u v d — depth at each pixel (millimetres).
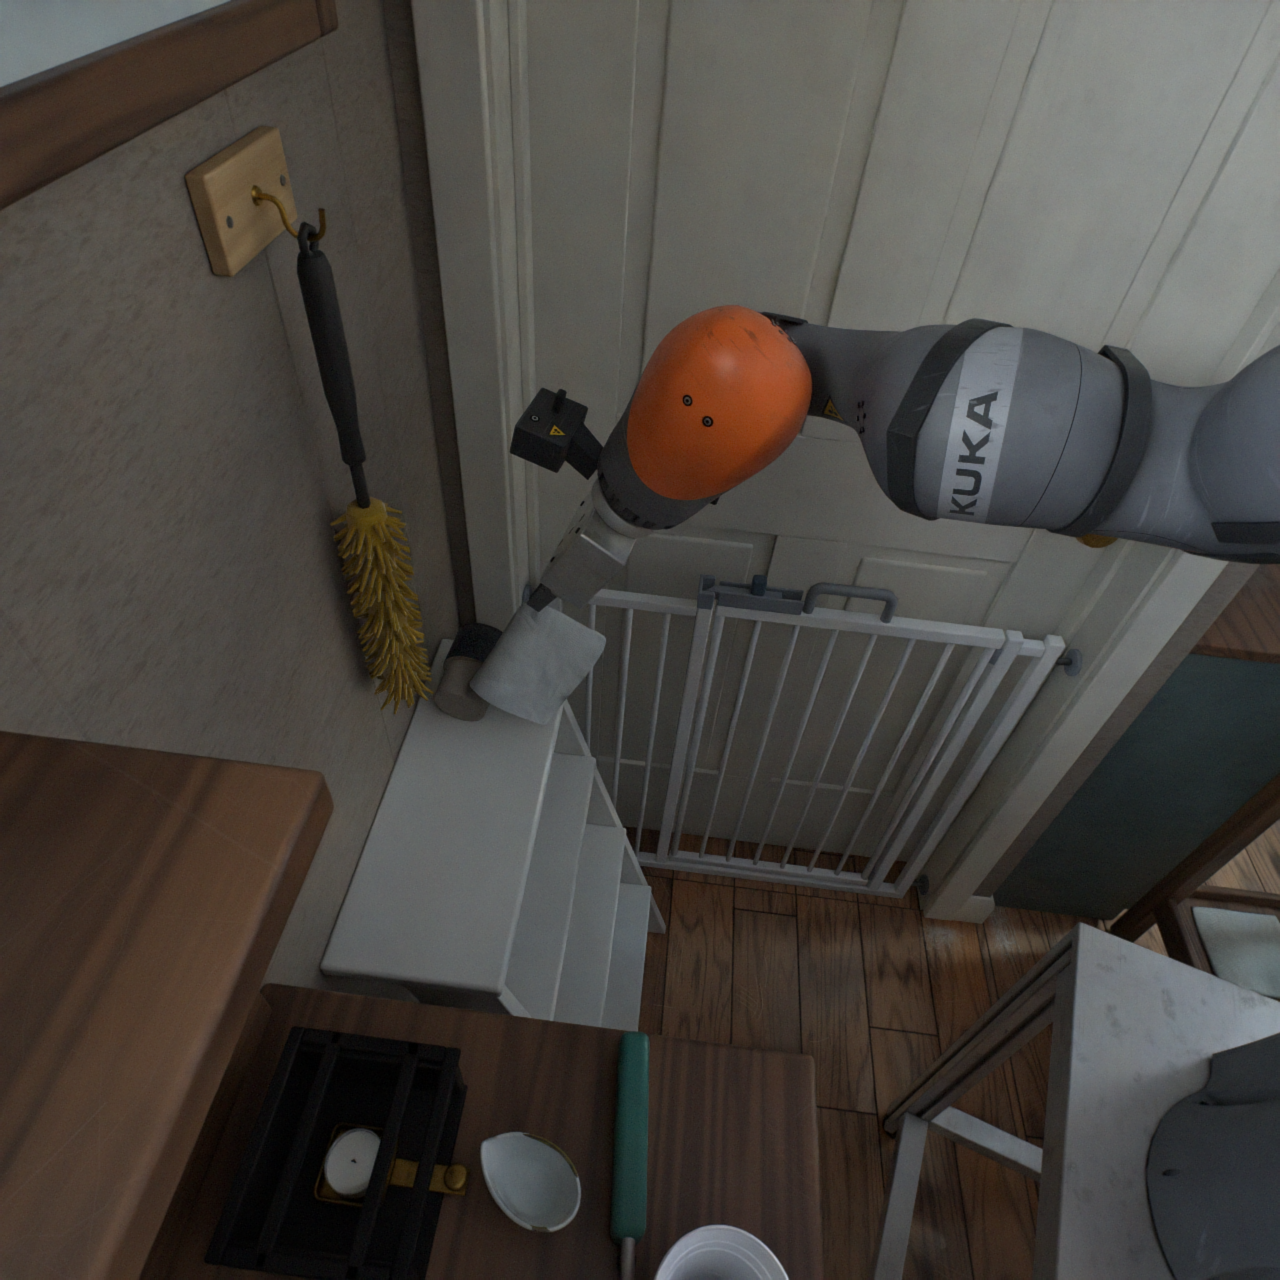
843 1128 1381
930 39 736
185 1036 178
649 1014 1491
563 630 916
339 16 603
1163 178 796
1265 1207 611
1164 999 824
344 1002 633
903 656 1191
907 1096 1300
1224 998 829
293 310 588
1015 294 889
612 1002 1317
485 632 997
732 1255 473
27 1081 170
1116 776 1326
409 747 972
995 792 1382
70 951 189
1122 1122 743
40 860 204
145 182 417
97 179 384
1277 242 822
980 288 888
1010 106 773
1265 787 1205
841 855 1743
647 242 897
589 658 948
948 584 1187
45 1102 168
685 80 781
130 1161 162
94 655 422
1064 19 718
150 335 435
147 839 210
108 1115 167
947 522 1106
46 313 363
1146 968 846
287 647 643
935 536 1125
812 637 1288
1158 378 934
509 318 879
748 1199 560
